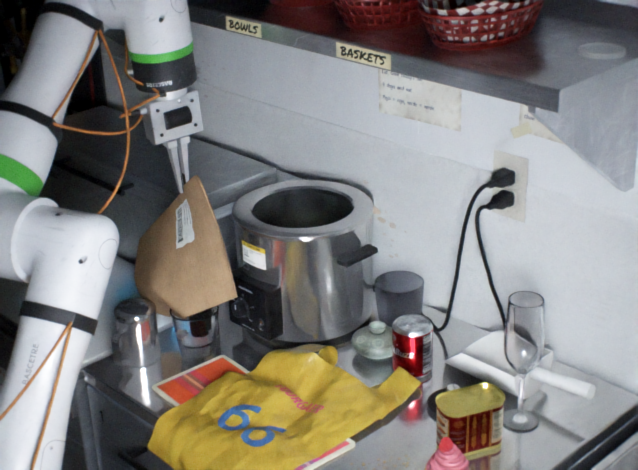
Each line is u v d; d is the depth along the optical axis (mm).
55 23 1694
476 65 1450
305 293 1880
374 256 2147
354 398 1747
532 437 1671
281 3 1787
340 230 1849
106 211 2289
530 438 1669
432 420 1721
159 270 1894
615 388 1780
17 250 1527
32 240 1515
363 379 1835
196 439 1698
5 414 1359
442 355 1893
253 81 2246
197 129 1821
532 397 1767
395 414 1740
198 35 2331
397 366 1831
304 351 1835
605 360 1810
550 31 1585
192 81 1759
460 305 2016
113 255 1536
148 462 1838
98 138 2356
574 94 1369
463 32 1500
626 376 1789
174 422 1739
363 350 1867
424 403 1764
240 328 2005
